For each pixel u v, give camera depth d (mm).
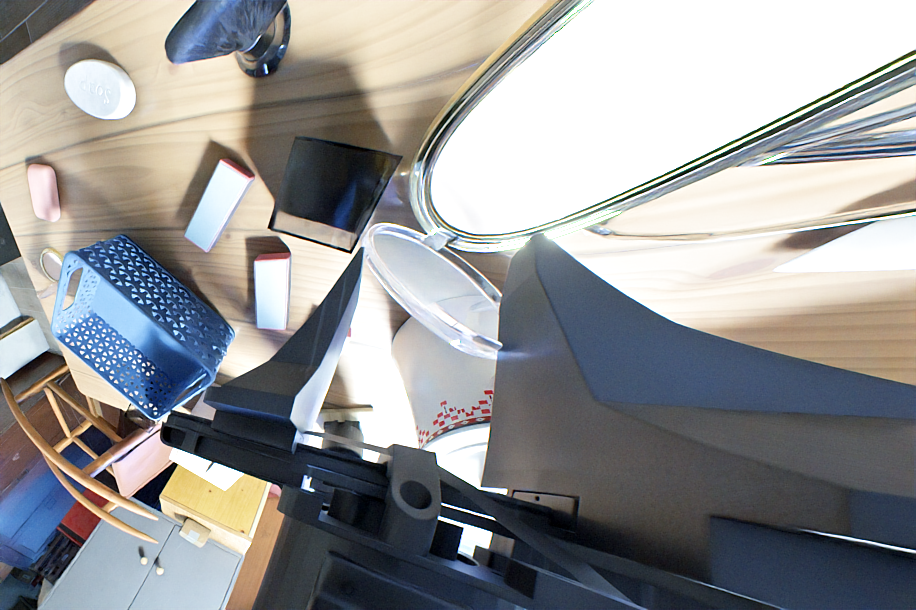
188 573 1237
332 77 182
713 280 165
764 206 150
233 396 78
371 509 67
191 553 1301
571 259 55
